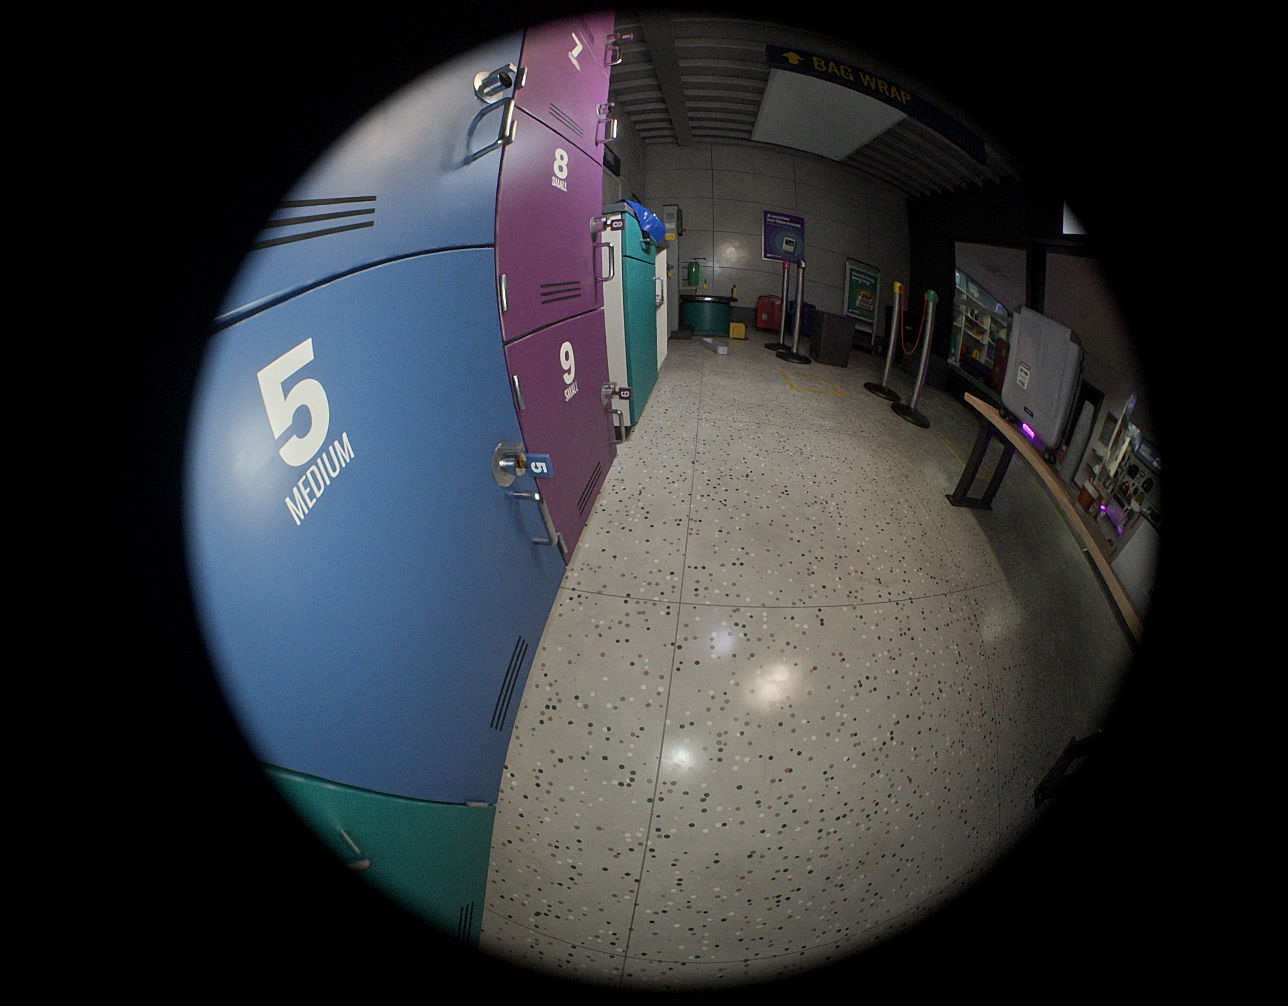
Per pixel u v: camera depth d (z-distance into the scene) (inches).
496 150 3.72
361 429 4.97
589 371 23.71
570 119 5.47
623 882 5.51
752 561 28.60
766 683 19.26
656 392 62.51
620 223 17.21
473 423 10.92
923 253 77.31
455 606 9.92
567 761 14.15
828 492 36.62
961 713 11.27
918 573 25.45
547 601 19.02
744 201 99.73
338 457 4.13
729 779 13.42
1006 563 22.97
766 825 9.72
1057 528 24.21
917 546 28.49
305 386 2.19
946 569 25.09
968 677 13.91
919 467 42.27
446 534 9.69
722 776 13.67
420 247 4.38
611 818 10.70
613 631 23.08
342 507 4.42
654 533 31.62
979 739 7.47
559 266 14.76
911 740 11.90
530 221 9.83
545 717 16.75
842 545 29.61
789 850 7.19
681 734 16.49
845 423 53.55
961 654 16.32
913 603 22.70
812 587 25.85
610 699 18.52
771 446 45.23
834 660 19.94
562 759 14.22
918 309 107.05
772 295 128.35
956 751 8.26
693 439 46.55
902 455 45.12
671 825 10.47
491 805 7.19
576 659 20.92
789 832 8.72
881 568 26.71
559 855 6.89
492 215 6.94
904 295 112.82
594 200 15.53
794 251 115.92
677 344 102.89
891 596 23.87
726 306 118.16
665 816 11.12
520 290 11.79
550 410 18.07
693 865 7.23
